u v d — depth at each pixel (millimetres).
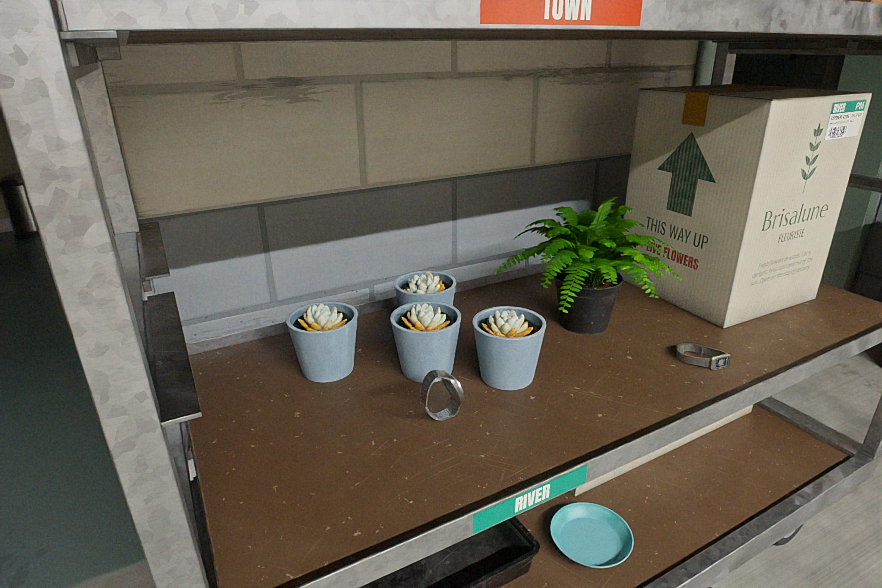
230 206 953
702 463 1182
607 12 440
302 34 550
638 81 1291
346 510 614
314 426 753
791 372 828
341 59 954
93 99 728
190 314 984
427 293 924
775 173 899
